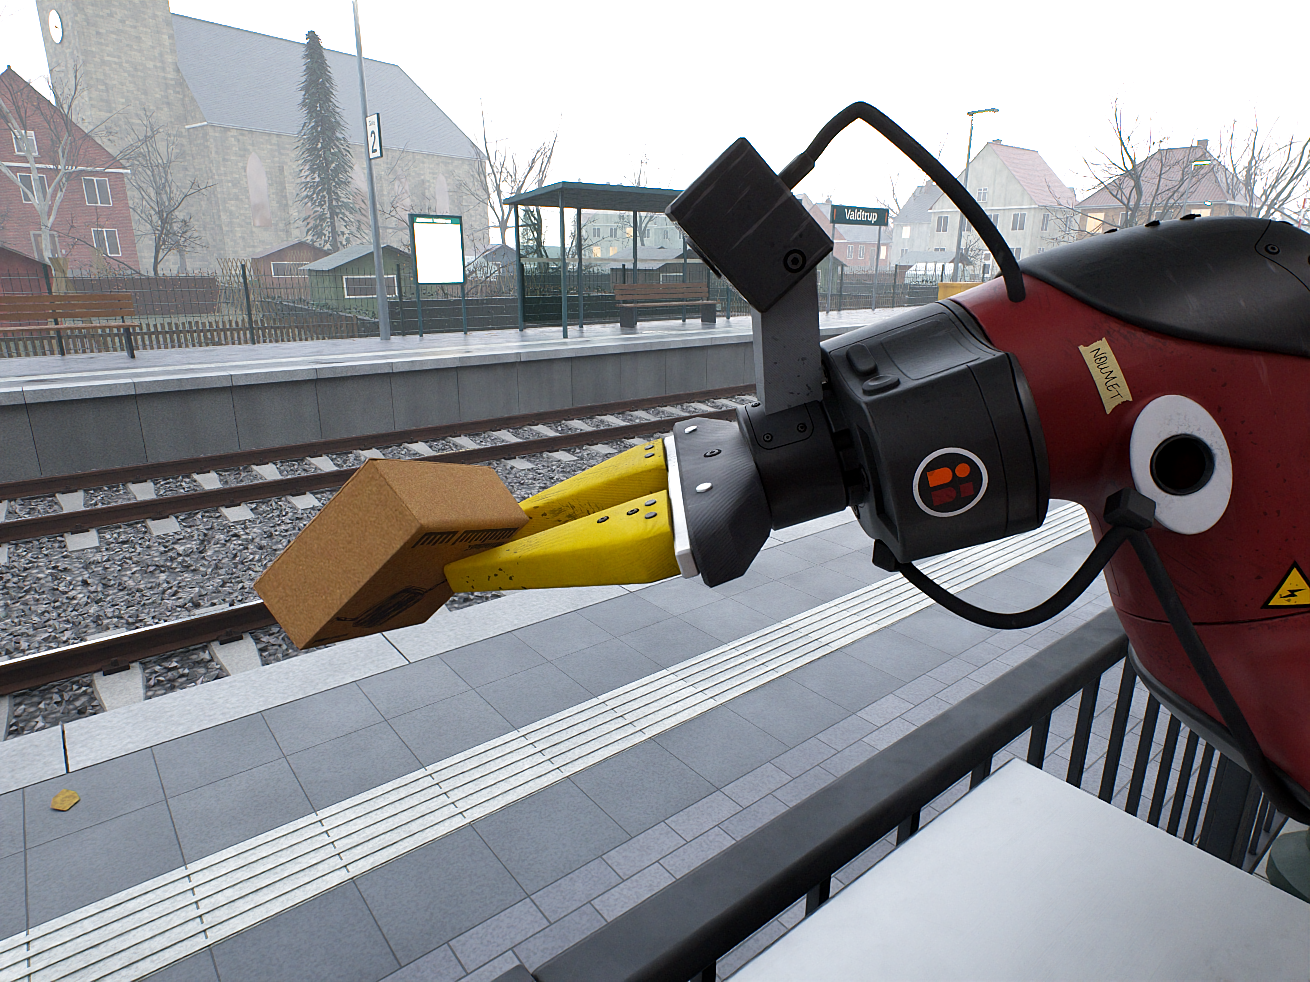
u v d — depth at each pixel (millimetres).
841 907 483
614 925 445
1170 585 248
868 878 506
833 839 513
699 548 239
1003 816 563
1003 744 652
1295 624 258
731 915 455
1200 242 256
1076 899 491
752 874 483
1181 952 454
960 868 515
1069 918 477
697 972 444
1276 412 251
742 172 241
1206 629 272
